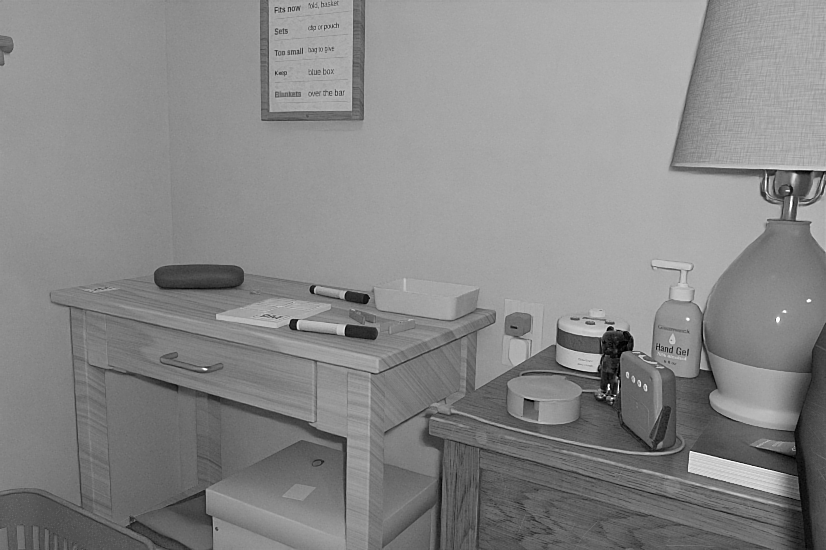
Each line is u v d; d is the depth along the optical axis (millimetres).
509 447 745
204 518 1376
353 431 940
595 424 784
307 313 1083
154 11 1497
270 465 1254
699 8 967
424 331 1016
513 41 1114
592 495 720
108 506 1321
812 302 744
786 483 622
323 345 929
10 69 1259
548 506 757
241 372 1042
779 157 683
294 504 1118
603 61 1044
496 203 1167
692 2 970
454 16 1162
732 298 788
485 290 1199
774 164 685
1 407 1313
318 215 1370
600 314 1019
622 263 1069
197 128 1515
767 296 759
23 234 1312
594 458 697
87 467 1288
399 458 1344
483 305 1205
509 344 1164
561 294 1128
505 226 1164
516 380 835
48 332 1375
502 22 1119
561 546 755
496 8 1121
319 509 1104
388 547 1108
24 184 1303
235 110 1449
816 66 667
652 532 700
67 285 1398
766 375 768
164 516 1338
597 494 717
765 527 636
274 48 1362
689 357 953
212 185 1513
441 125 1201
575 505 740
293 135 1376
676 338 957
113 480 1542
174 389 1658
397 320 1080
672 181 1015
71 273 1403
